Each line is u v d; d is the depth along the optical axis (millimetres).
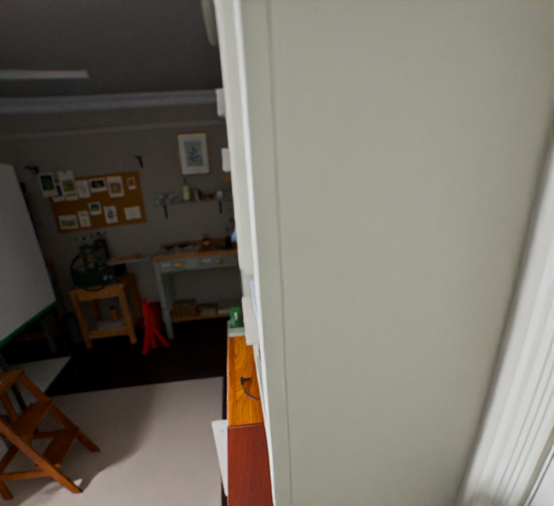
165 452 2240
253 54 207
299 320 317
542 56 228
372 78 223
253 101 222
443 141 251
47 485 1994
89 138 3179
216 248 3605
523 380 305
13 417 2020
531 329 286
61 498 1907
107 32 1887
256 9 195
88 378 3160
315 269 294
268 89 219
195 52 2207
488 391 394
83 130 3119
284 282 297
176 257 3404
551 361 275
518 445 327
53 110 2994
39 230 3539
